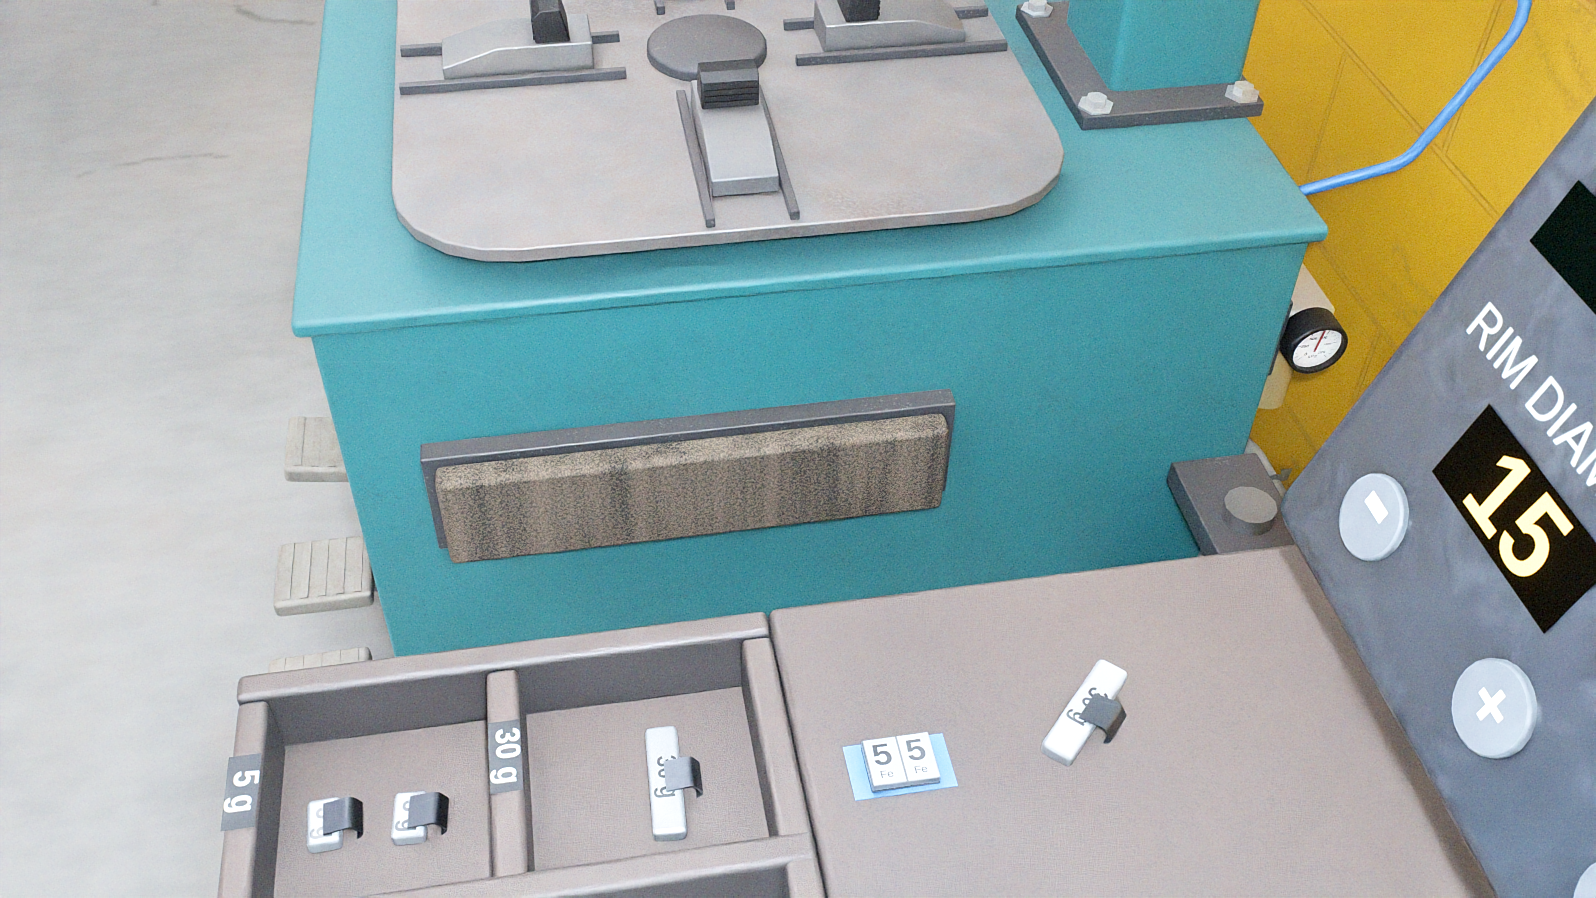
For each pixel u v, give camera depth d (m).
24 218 2.280
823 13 1.245
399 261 1.106
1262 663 0.560
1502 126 1.277
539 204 1.090
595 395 1.154
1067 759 0.522
